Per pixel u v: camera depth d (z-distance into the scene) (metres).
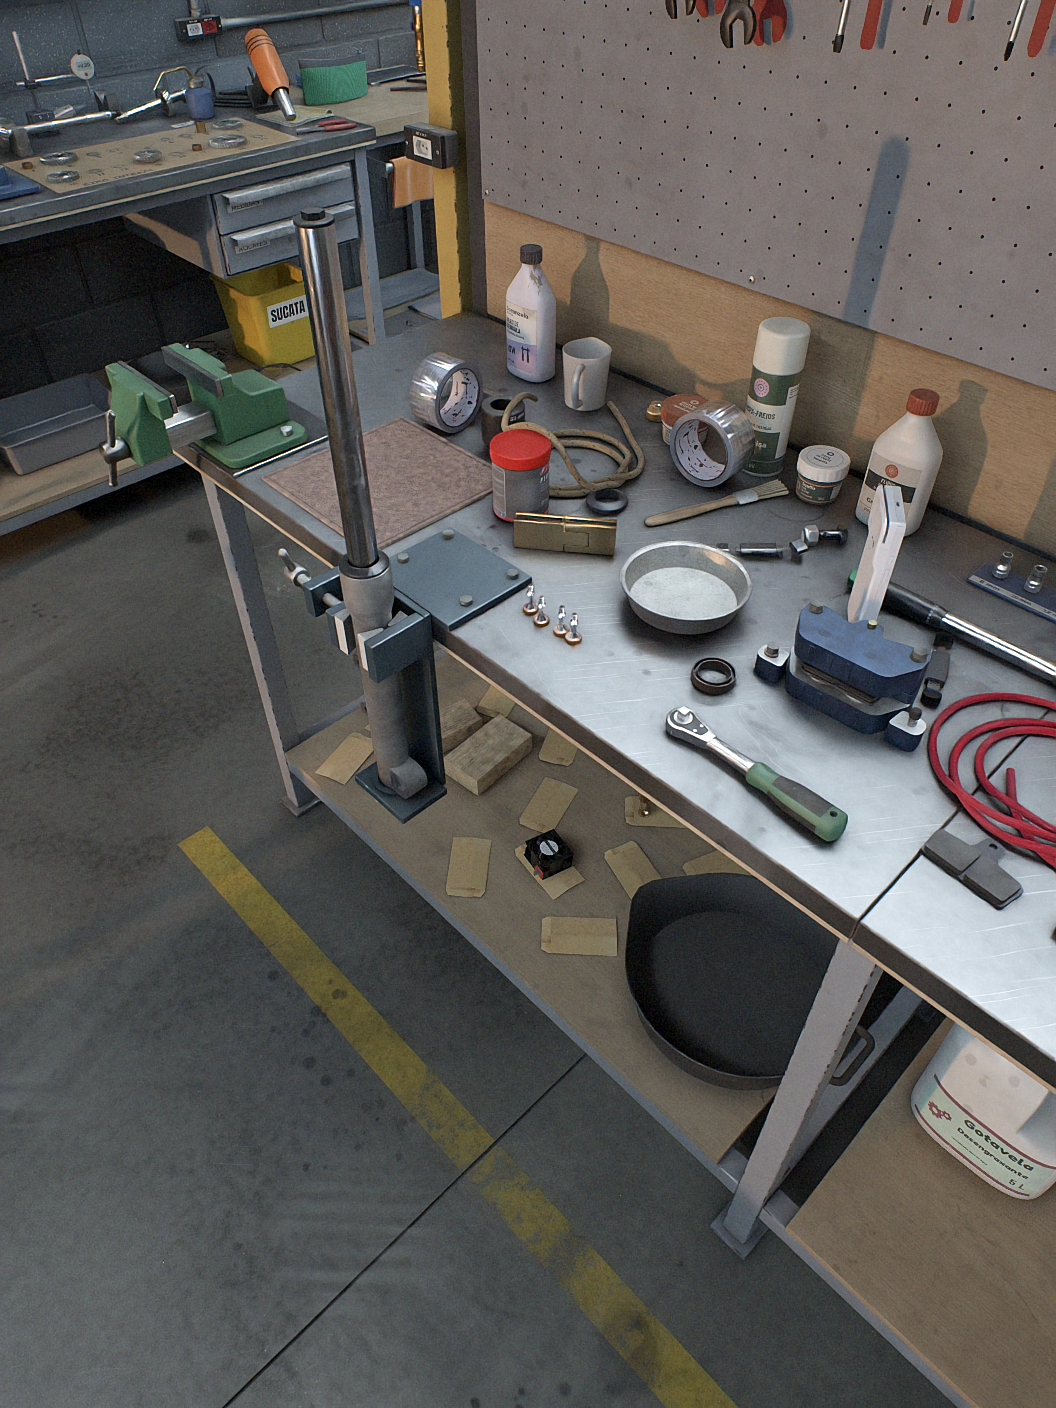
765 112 1.150
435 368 1.337
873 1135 1.360
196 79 2.688
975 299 1.078
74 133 2.626
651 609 1.079
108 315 3.114
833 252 1.173
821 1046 1.003
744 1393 1.297
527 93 1.394
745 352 1.362
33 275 2.900
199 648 2.422
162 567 2.675
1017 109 0.960
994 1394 1.141
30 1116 1.568
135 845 1.970
